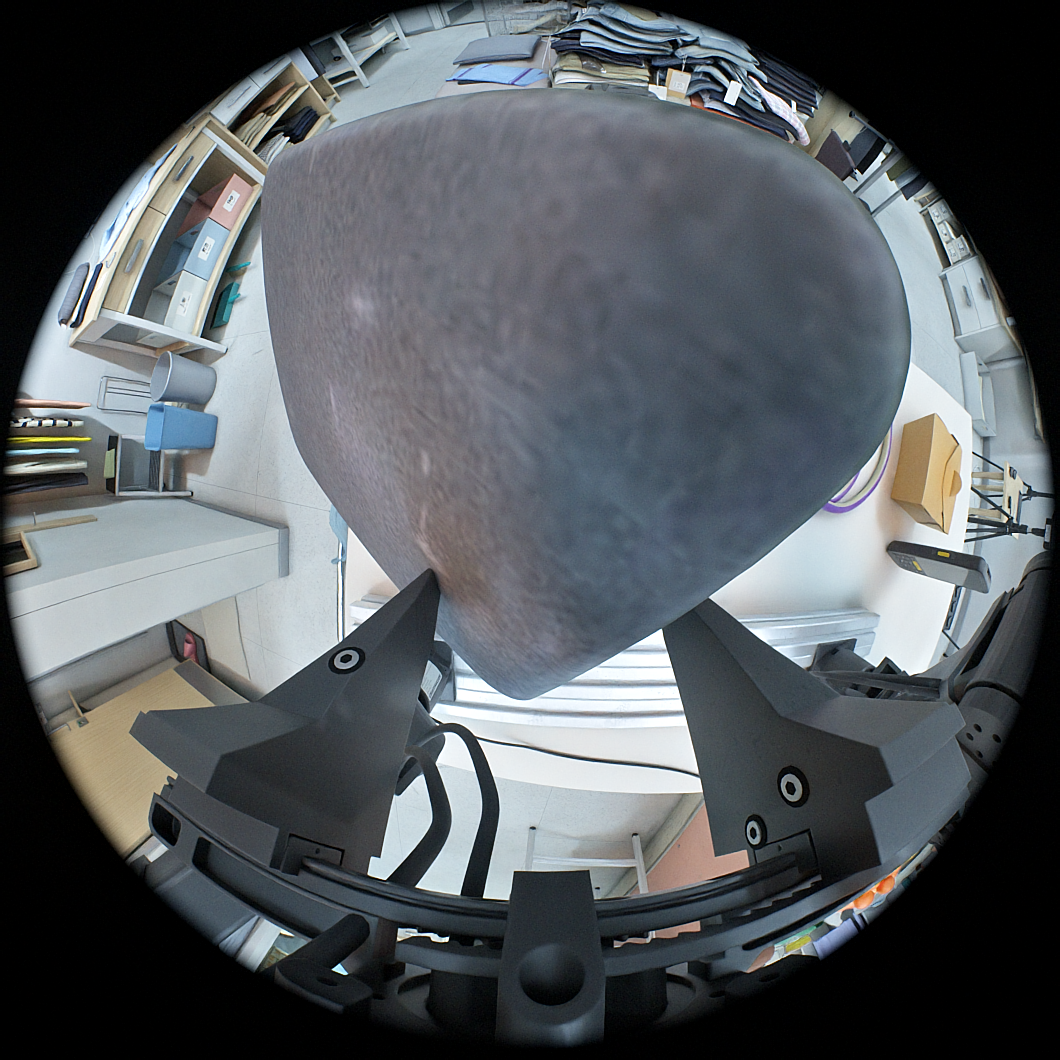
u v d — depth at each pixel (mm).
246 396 1220
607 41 303
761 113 403
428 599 90
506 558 64
